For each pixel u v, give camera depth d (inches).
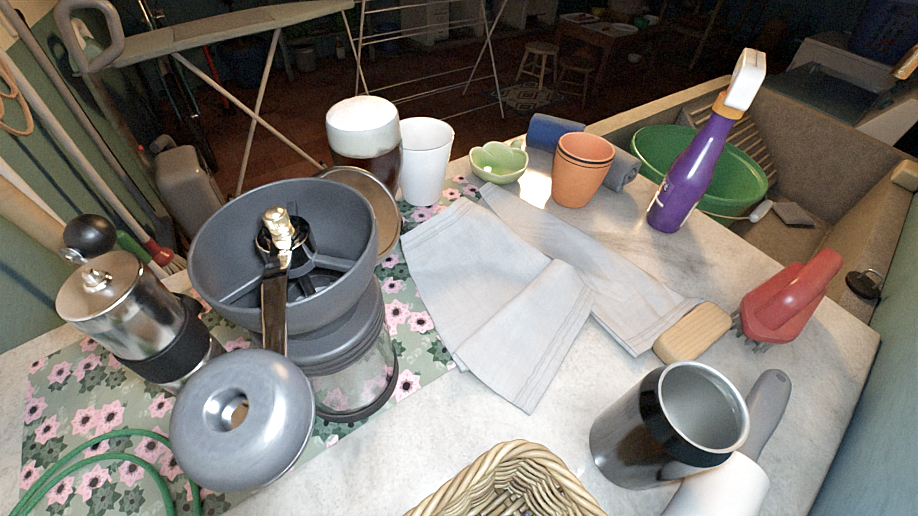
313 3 53.41
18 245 19.46
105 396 11.60
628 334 13.79
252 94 107.06
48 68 26.96
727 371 12.89
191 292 14.89
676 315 14.04
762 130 39.84
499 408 12.00
